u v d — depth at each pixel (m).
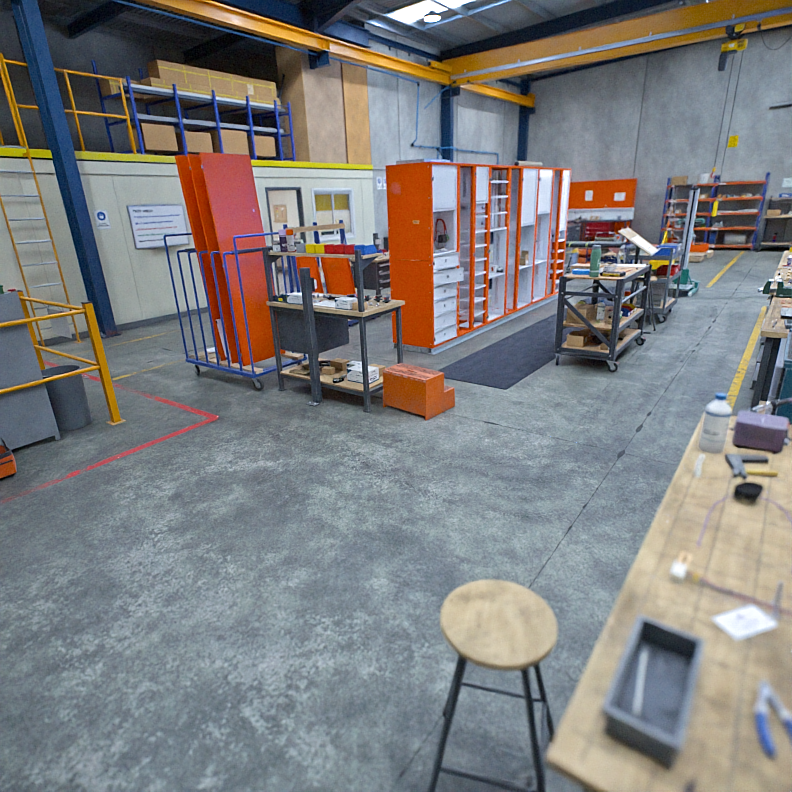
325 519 3.126
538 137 17.691
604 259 11.252
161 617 2.436
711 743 0.904
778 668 1.038
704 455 1.832
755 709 0.951
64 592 2.625
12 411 4.075
